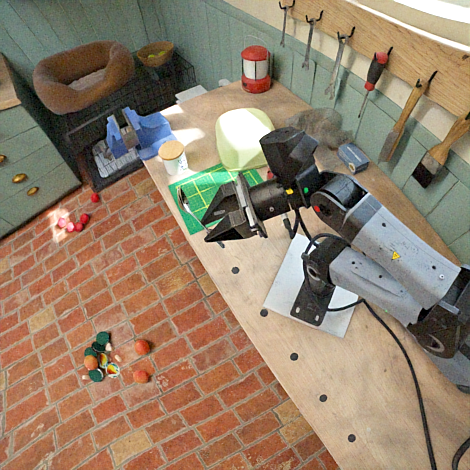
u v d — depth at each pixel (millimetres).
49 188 1678
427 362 549
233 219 453
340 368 566
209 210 506
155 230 1741
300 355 586
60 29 1378
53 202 1870
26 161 1413
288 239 706
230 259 690
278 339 604
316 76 811
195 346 1436
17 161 1380
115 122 758
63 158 1599
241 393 1320
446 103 481
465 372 473
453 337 283
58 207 1872
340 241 511
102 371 1369
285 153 393
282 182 433
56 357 1396
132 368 1382
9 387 1327
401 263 319
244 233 484
